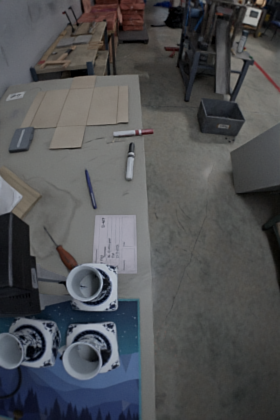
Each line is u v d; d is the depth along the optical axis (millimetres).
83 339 262
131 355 330
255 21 3500
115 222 497
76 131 673
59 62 1121
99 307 324
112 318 373
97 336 293
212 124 1759
